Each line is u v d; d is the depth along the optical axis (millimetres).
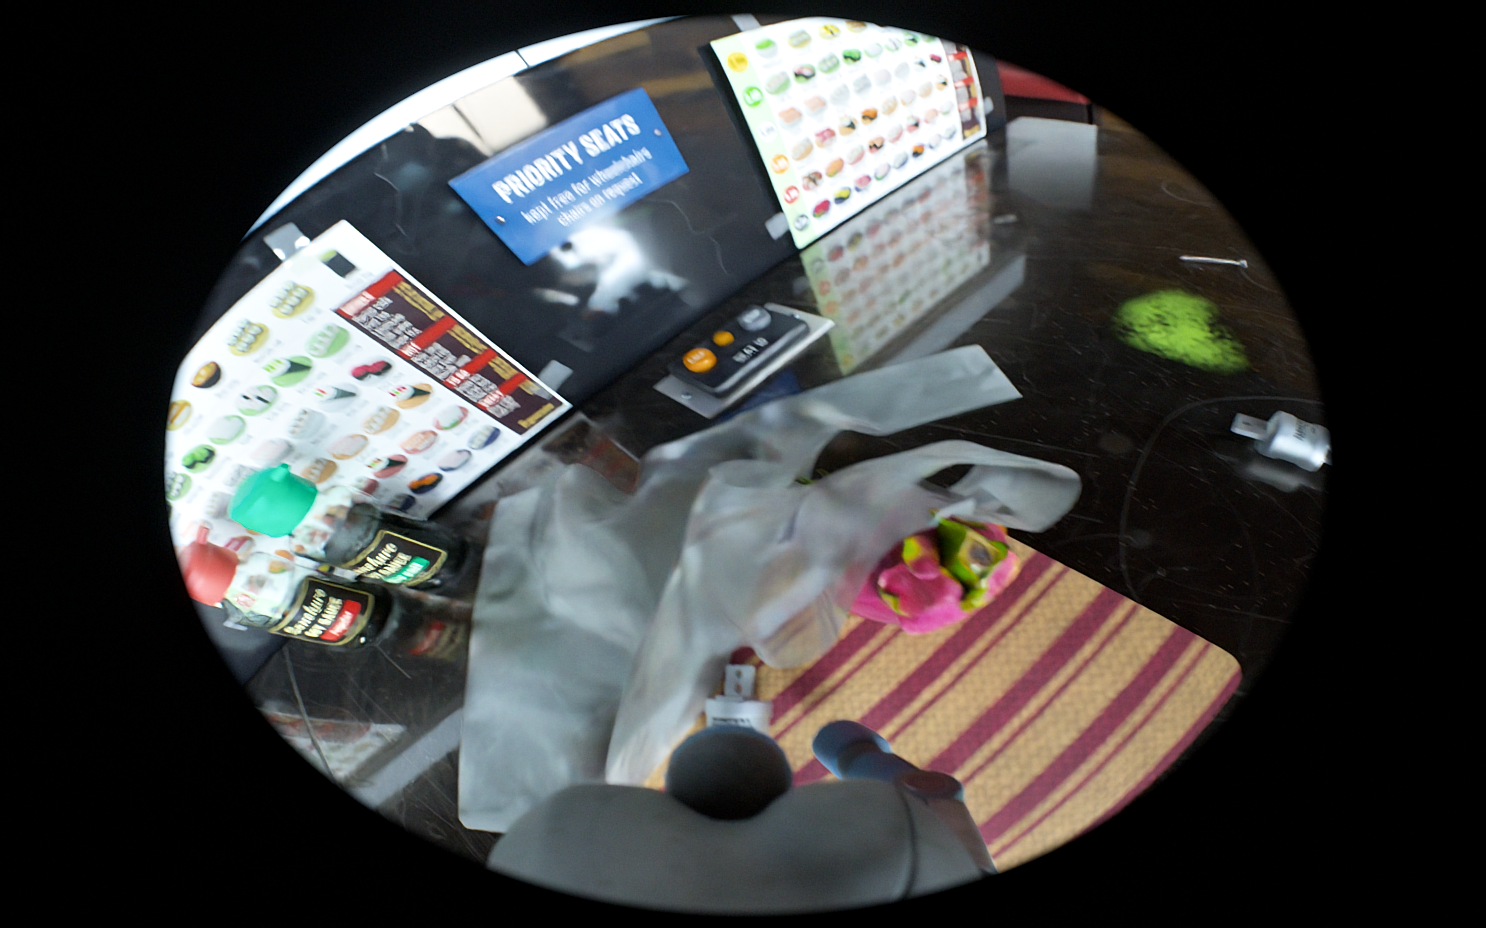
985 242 386
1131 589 205
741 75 312
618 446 369
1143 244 331
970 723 191
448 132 242
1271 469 211
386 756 266
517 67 222
